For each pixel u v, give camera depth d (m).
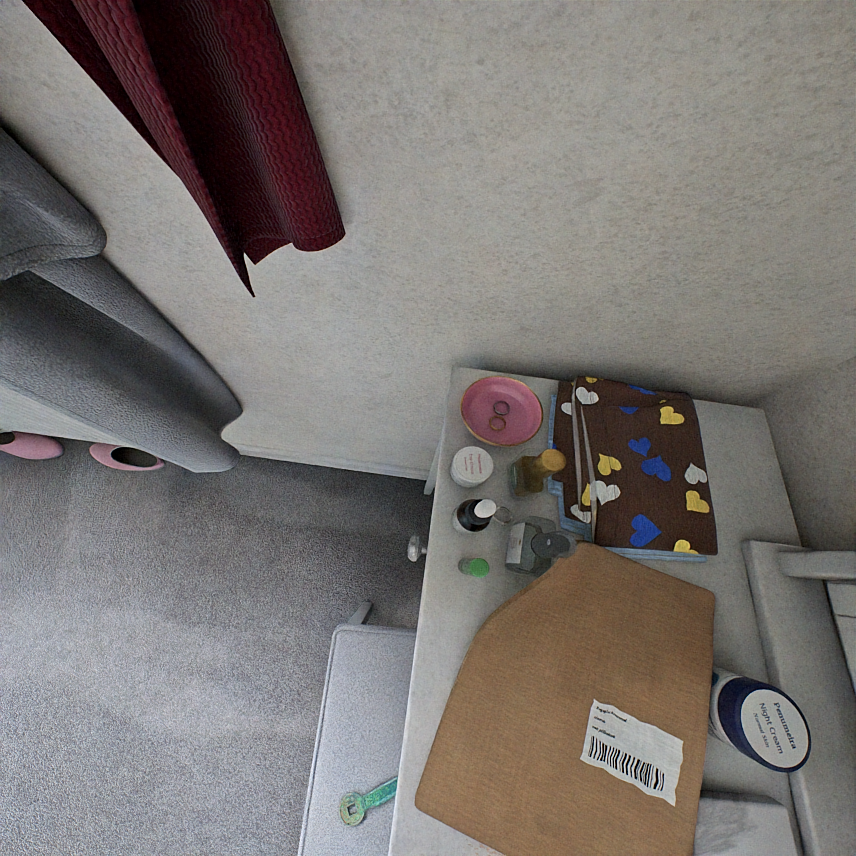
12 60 0.218
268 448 1.082
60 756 0.848
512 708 0.302
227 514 1.090
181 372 0.573
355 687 0.565
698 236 0.269
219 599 0.997
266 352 0.530
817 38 0.166
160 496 1.103
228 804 0.827
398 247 0.317
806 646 0.321
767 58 0.175
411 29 0.183
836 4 0.155
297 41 0.194
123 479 1.120
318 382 0.604
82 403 0.409
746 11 0.161
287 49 0.197
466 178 0.252
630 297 0.335
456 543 0.358
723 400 0.483
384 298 0.384
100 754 0.853
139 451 1.148
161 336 0.463
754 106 0.193
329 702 0.559
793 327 0.341
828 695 0.307
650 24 0.170
